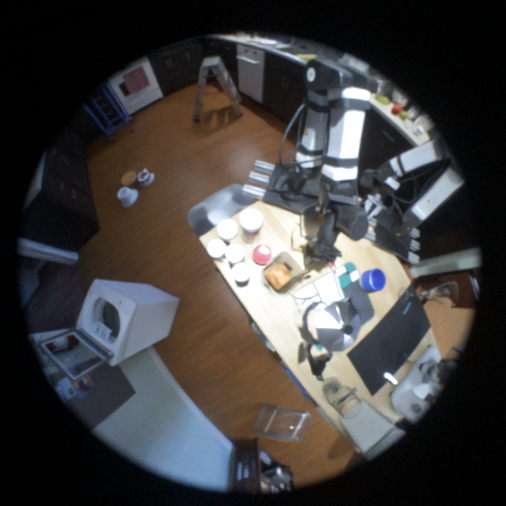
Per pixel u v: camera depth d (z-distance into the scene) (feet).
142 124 6.167
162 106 6.439
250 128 5.887
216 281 4.746
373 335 1.614
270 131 5.853
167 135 5.894
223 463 2.820
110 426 1.630
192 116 6.128
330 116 0.780
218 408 4.029
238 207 2.862
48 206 2.785
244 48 3.687
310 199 1.790
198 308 4.605
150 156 5.668
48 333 2.437
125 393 2.439
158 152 5.696
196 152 5.634
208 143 5.722
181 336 4.450
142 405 2.601
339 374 1.544
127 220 5.125
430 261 3.988
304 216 1.878
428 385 1.188
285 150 5.640
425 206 1.127
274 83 4.382
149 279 4.749
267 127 5.906
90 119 4.880
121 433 1.692
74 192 3.704
